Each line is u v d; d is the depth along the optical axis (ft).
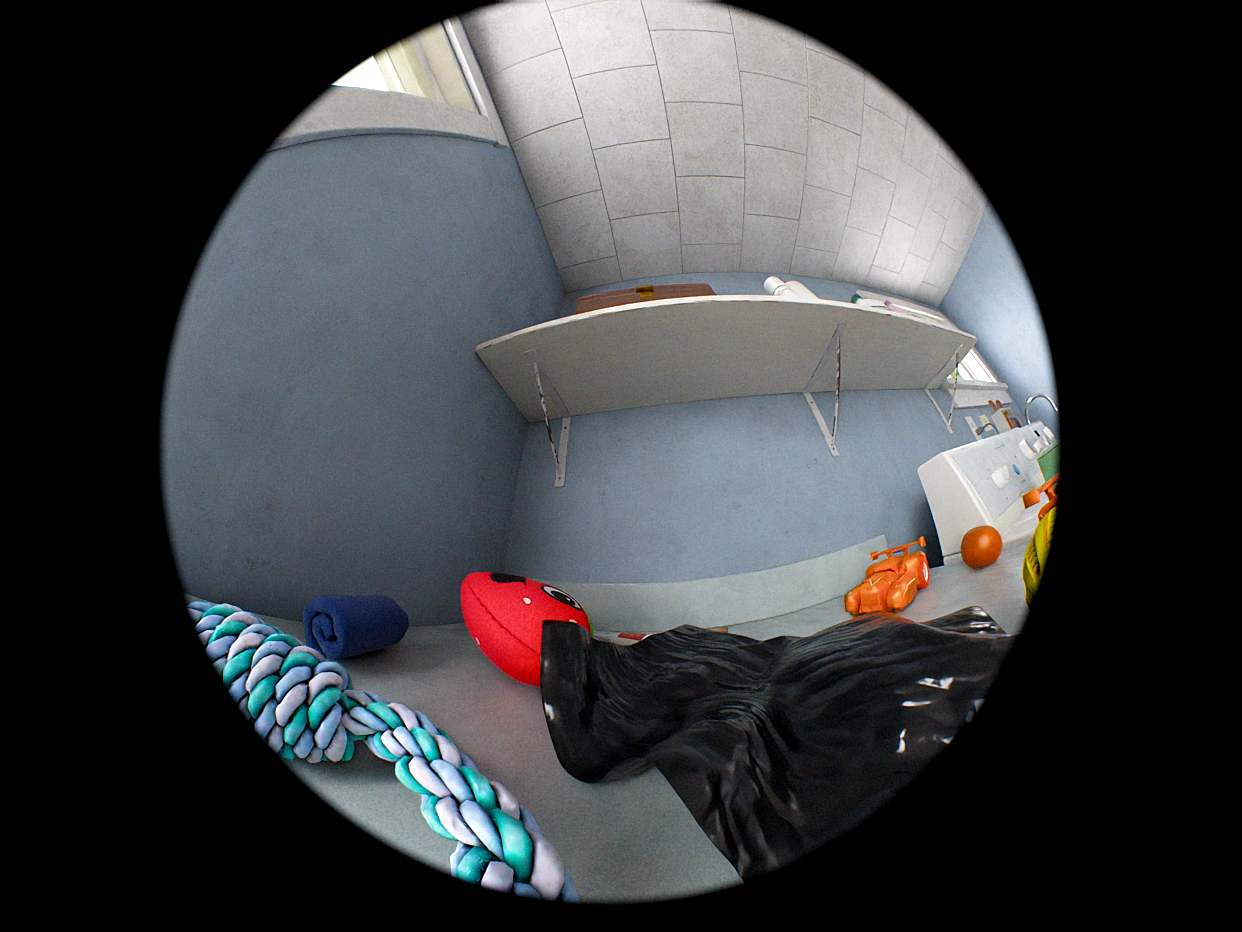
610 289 3.242
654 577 1.289
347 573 0.477
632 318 1.235
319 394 0.450
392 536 0.727
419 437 0.956
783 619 0.851
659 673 0.497
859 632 0.270
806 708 0.188
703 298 1.119
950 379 0.999
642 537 1.429
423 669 0.362
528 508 1.699
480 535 1.316
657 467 1.645
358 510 0.591
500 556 1.470
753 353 1.378
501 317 1.714
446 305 1.102
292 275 0.233
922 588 0.356
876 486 1.108
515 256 1.877
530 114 1.053
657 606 1.148
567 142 1.458
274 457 0.280
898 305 1.905
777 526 1.243
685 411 1.825
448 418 1.167
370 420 0.685
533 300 2.313
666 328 1.283
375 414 0.710
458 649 0.575
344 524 0.519
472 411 1.380
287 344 0.294
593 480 1.703
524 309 2.111
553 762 0.173
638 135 1.384
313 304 0.357
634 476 1.650
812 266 2.499
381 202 0.467
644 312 1.197
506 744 0.196
